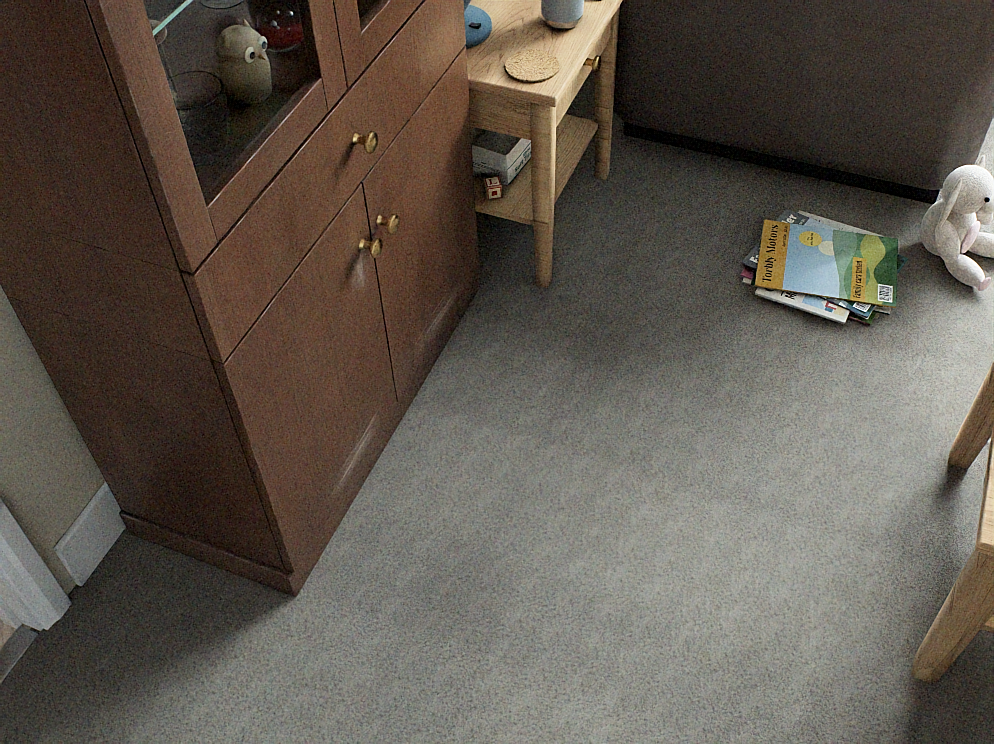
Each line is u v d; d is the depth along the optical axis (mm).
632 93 2438
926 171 2288
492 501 1930
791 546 1851
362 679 1714
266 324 1438
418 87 1686
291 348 1526
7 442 1581
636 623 1764
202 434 1525
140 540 1897
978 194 2139
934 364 2110
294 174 1397
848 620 1757
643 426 2031
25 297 1437
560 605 1790
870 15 2090
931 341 2150
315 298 1553
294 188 1407
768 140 2388
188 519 1770
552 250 2230
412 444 2019
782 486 1933
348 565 1852
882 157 2306
